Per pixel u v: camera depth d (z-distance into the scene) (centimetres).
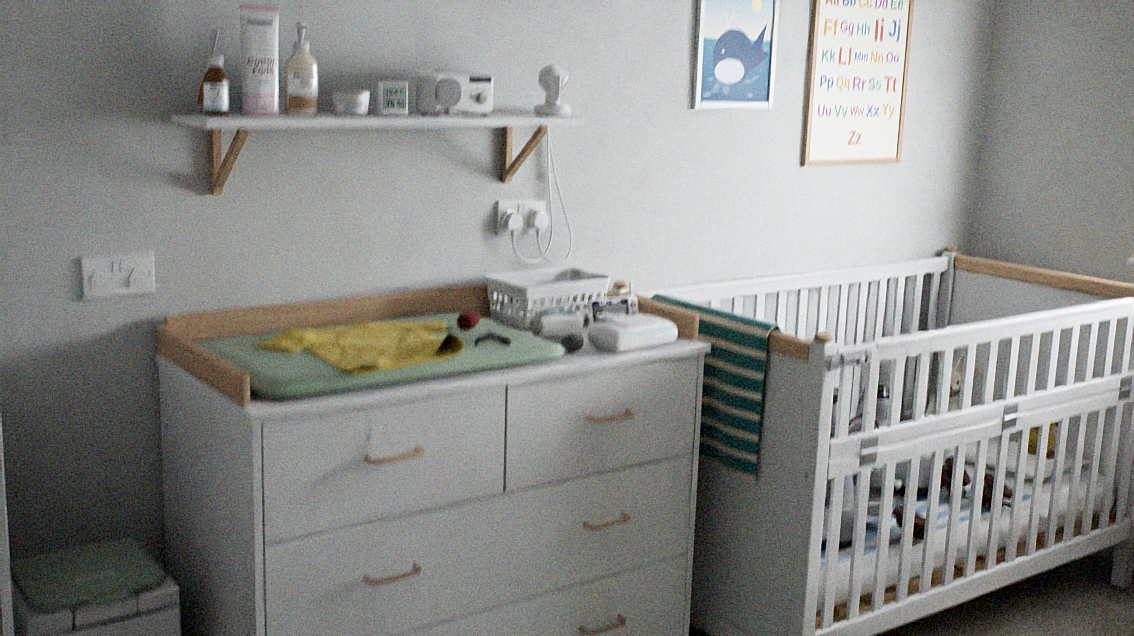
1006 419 317.9
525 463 261.3
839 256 387.1
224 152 264.0
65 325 250.9
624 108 325.9
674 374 282.3
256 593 229.2
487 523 258.2
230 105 262.9
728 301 361.7
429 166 294.2
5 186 239.4
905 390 412.3
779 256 371.0
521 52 303.8
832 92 370.4
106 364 257.2
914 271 402.1
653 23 326.5
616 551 281.6
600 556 279.0
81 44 242.9
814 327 386.2
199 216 263.3
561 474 267.8
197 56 256.8
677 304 309.8
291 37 268.2
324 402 229.4
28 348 247.4
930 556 311.1
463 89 277.5
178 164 258.6
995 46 411.3
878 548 298.2
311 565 235.1
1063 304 381.6
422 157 292.7
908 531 303.6
